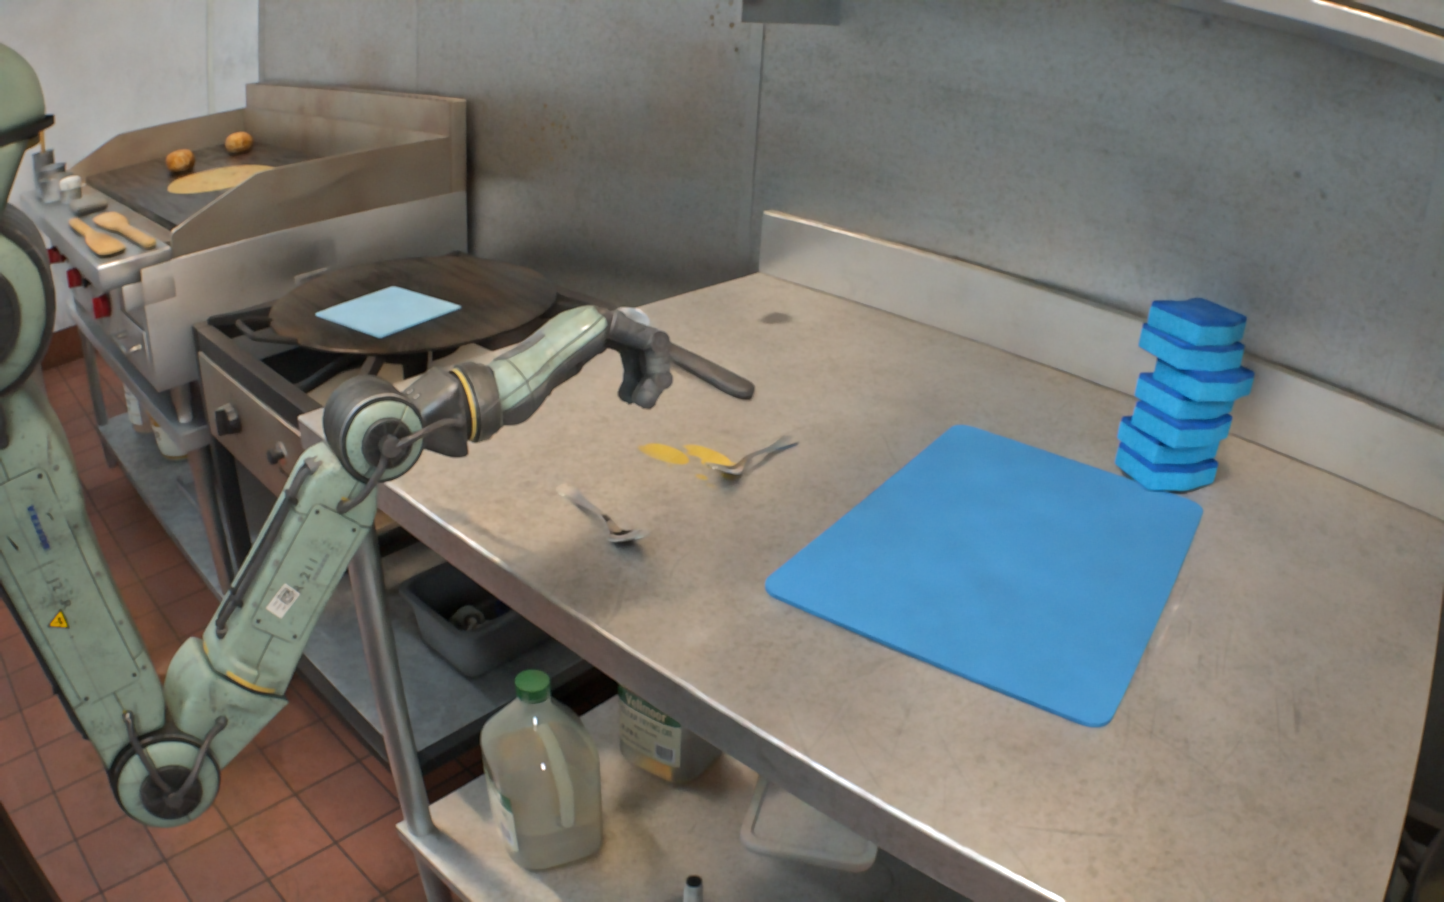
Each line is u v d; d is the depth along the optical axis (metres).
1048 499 0.906
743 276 1.567
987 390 1.148
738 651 0.690
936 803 0.562
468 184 1.996
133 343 1.628
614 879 1.243
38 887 0.617
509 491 0.871
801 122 1.396
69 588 0.544
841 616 0.727
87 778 1.506
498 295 1.537
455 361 1.835
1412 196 0.854
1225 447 1.050
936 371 1.190
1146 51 1.021
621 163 1.672
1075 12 1.062
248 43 3.448
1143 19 1.007
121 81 3.064
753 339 1.248
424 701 1.604
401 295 1.513
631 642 0.692
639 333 0.815
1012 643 0.703
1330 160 0.912
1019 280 1.231
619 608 0.727
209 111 3.437
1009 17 1.124
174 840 1.429
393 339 1.347
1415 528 0.894
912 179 1.307
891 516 0.863
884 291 1.370
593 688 1.956
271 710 0.702
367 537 1.042
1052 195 1.176
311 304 1.476
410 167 1.852
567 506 0.855
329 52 2.255
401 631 1.771
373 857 1.490
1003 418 1.078
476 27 1.822
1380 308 0.925
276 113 2.415
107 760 0.601
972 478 0.935
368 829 1.546
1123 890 0.493
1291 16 0.678
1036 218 1.202
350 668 1.658
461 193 1.974
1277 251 0.996
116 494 2.455
